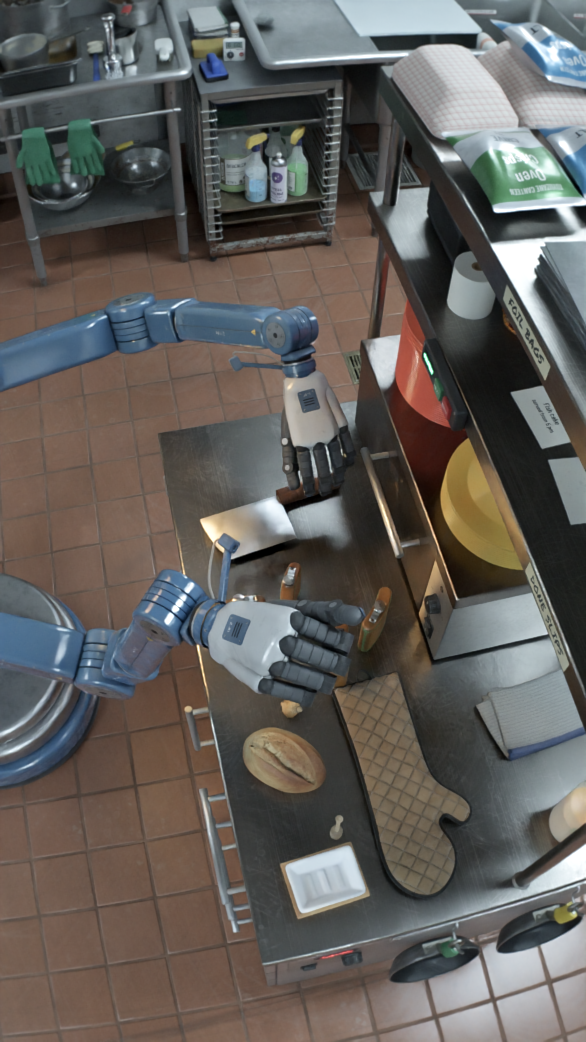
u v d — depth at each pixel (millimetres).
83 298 3409
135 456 2992
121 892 2221
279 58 2784
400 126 1244
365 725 1514
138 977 2098
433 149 1138
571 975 2110
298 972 1694
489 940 2170
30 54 2618
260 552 1746
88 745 2443
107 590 2713
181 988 2088
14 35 2815
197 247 3582
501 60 1211
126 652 1353
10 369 1782
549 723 1548
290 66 2791
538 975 2113
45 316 3353
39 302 3396
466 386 1241
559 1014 2052
